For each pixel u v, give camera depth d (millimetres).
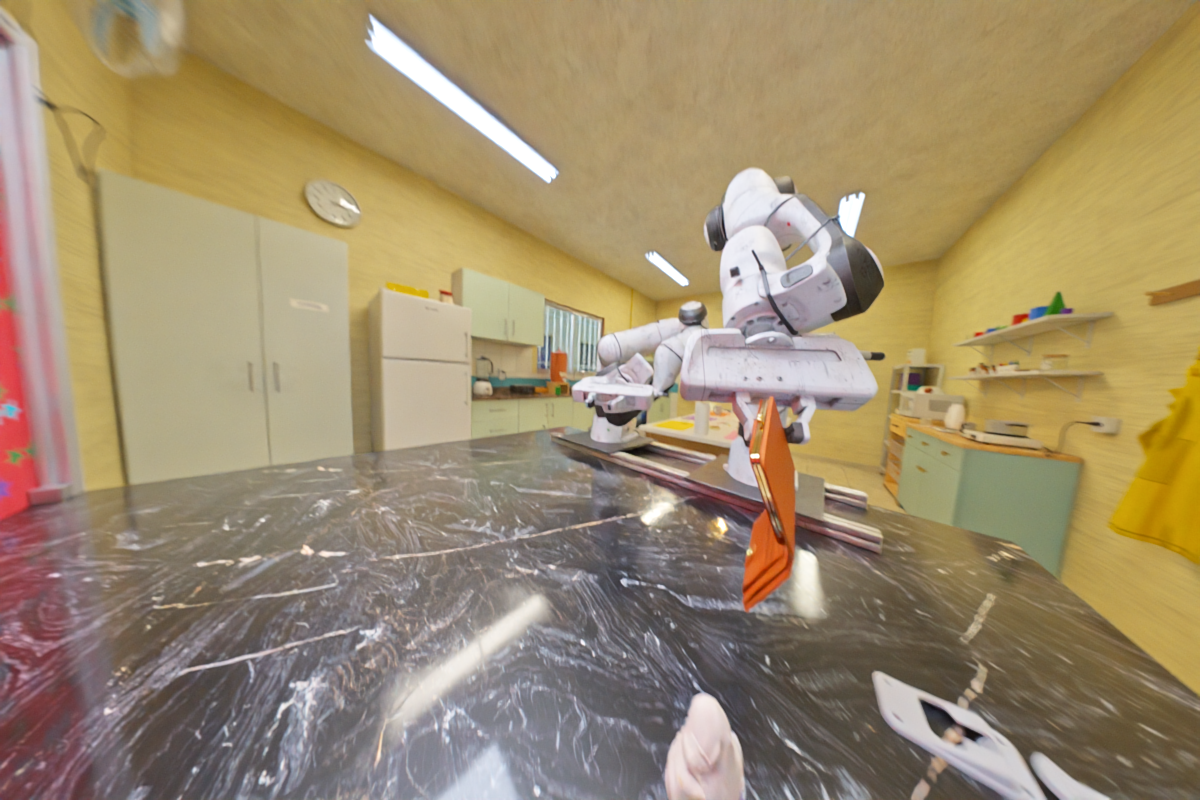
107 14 749
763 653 261
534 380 3498
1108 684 237
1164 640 939
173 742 172
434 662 237
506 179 2336
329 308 1637
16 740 166
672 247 3437
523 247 3198
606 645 263
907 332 3411
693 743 131
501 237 2966
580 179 2303
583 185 2376
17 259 409
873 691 229
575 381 3963
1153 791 170
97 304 1061
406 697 209
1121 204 1233
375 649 244
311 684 212
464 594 314
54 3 902
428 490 579
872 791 169
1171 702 223
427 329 1909
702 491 646
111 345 1128
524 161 2039
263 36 1325
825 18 1170
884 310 3546
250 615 266
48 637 229
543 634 271
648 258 3691
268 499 495
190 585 295
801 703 219
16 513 399
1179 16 1057
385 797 157
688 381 279
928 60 1289
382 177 2110
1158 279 1069
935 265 3223
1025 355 1743
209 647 233
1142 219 1143
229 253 1324
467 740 186
